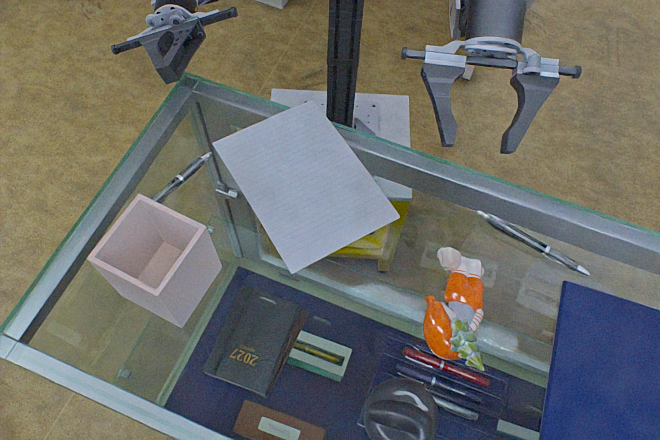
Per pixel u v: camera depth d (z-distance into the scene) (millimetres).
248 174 659
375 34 2174
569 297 583
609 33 2204
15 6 2209
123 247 536
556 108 2009
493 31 515
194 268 529
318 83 2044
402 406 499
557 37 2187
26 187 1800
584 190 1839
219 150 675
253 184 652
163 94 2003
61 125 1926
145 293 496
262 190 649
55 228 1730
